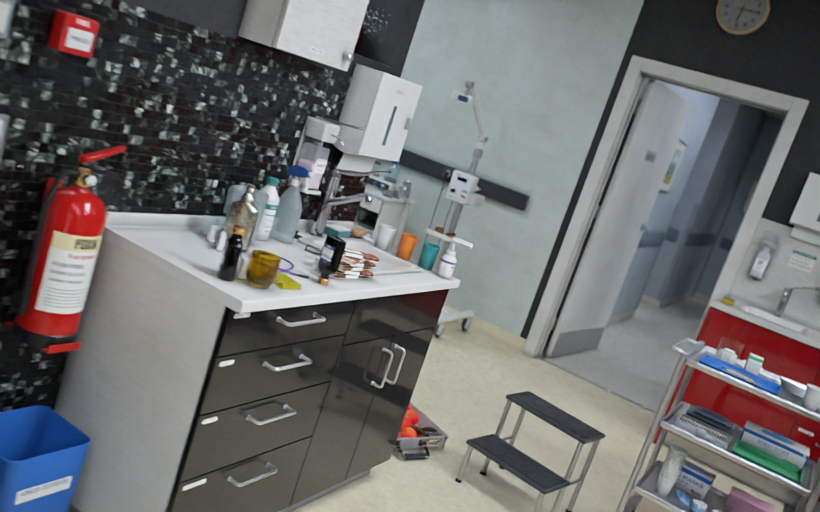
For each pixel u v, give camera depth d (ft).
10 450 6.840
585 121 17.362
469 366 15.882
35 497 6.343
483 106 18.566
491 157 18.470
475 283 18.686
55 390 7.187
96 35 6.199
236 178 8.163
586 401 16.114
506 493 10.898
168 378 6.521
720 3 15.866
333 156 9.447
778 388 9.728
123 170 6.913
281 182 8.800
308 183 8.404
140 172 7.078
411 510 9.625
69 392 7.135
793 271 15.320
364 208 18.949
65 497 6.636
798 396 9.751
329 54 7.913
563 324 18.287
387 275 8.545
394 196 18.296
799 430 13.715
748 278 15.719
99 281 6.931
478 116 16.621
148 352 6.635
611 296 20.162
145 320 6.651
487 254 18.530
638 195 18.987
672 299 32.415
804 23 15.233
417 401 13.149
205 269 6.627
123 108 6.666
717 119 29.261
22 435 6.895
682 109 19.157
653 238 24.711
